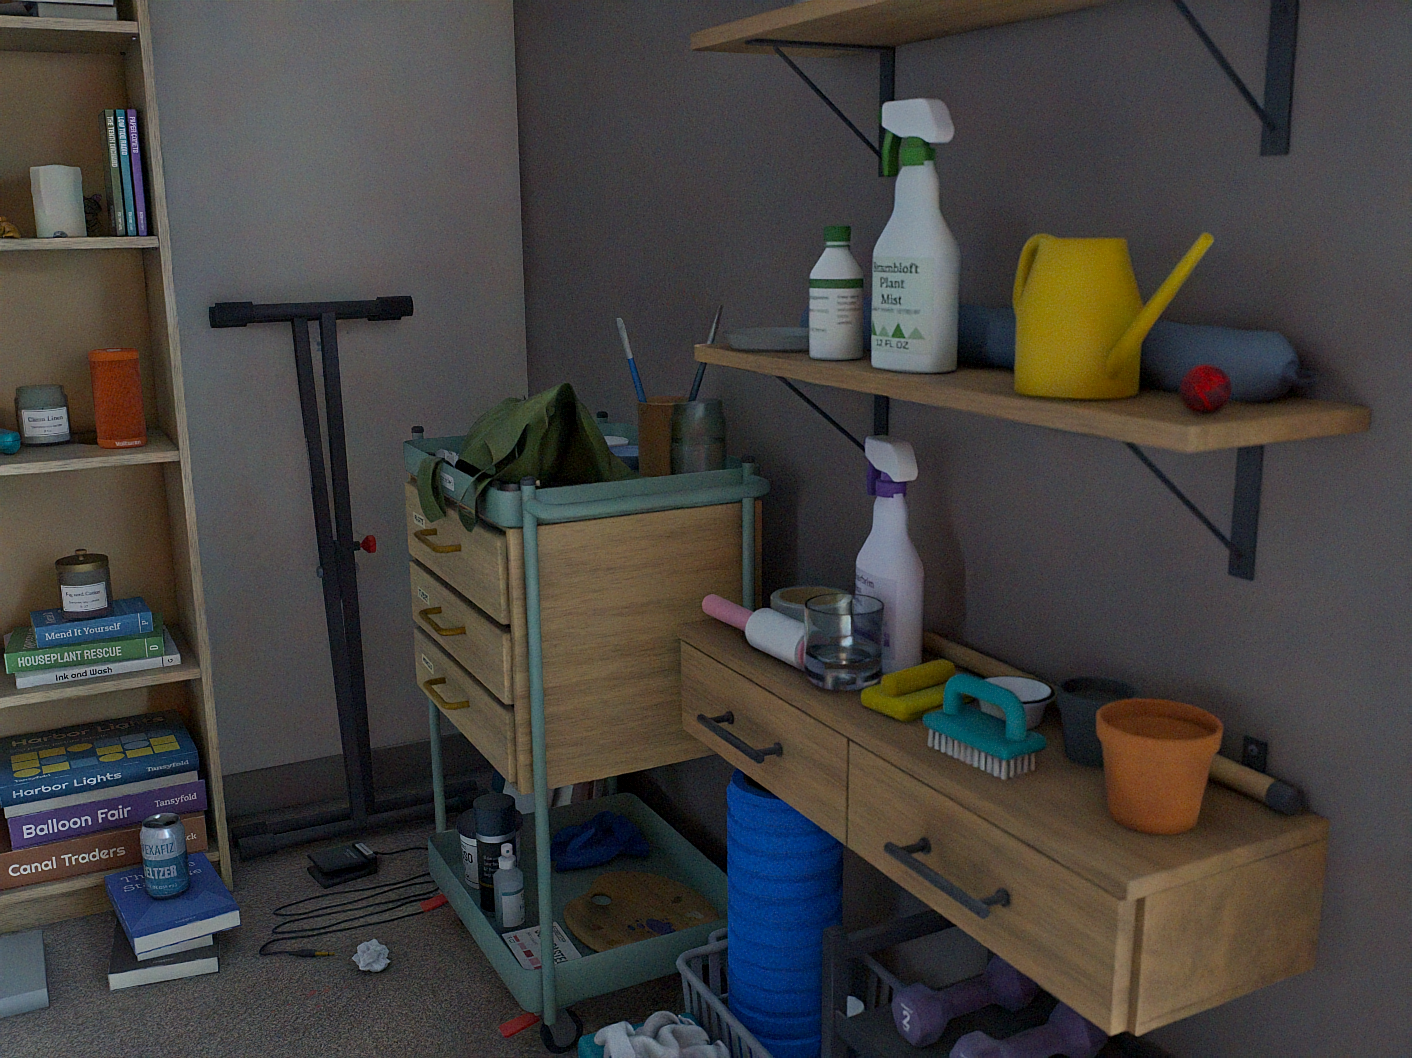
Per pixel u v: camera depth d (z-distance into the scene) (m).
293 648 2.572
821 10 1.276
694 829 2.216
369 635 2.636
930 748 1.257
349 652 2.478
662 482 1.693
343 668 2.446
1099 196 1.251
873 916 1.749
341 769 2.650
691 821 2.223
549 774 1.700
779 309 1.788
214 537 2.464
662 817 2.329
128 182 2.058
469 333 2.612
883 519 1.450
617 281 2.243
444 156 2.523
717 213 1.910
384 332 2.535
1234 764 1.154
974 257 1.421
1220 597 1.176
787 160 1.728
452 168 2.534
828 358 1.390
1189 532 1.200
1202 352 1.072
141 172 2.059
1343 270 1.032
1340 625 1.070
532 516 1.602
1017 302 1.178
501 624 1.690
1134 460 1.249
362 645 2.634
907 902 1.674
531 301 2.616
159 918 2.021
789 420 1.797
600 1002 1.948
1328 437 1.061
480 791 2.561
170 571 2.416
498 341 2.642
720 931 1.757
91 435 2.196
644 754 1.759
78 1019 1.913
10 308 2.217
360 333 2.515
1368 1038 1.089
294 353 2.466
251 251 2.397
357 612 2.474
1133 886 1.000
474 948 2.096
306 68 2.380
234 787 2.558
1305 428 0.990
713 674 1.581
